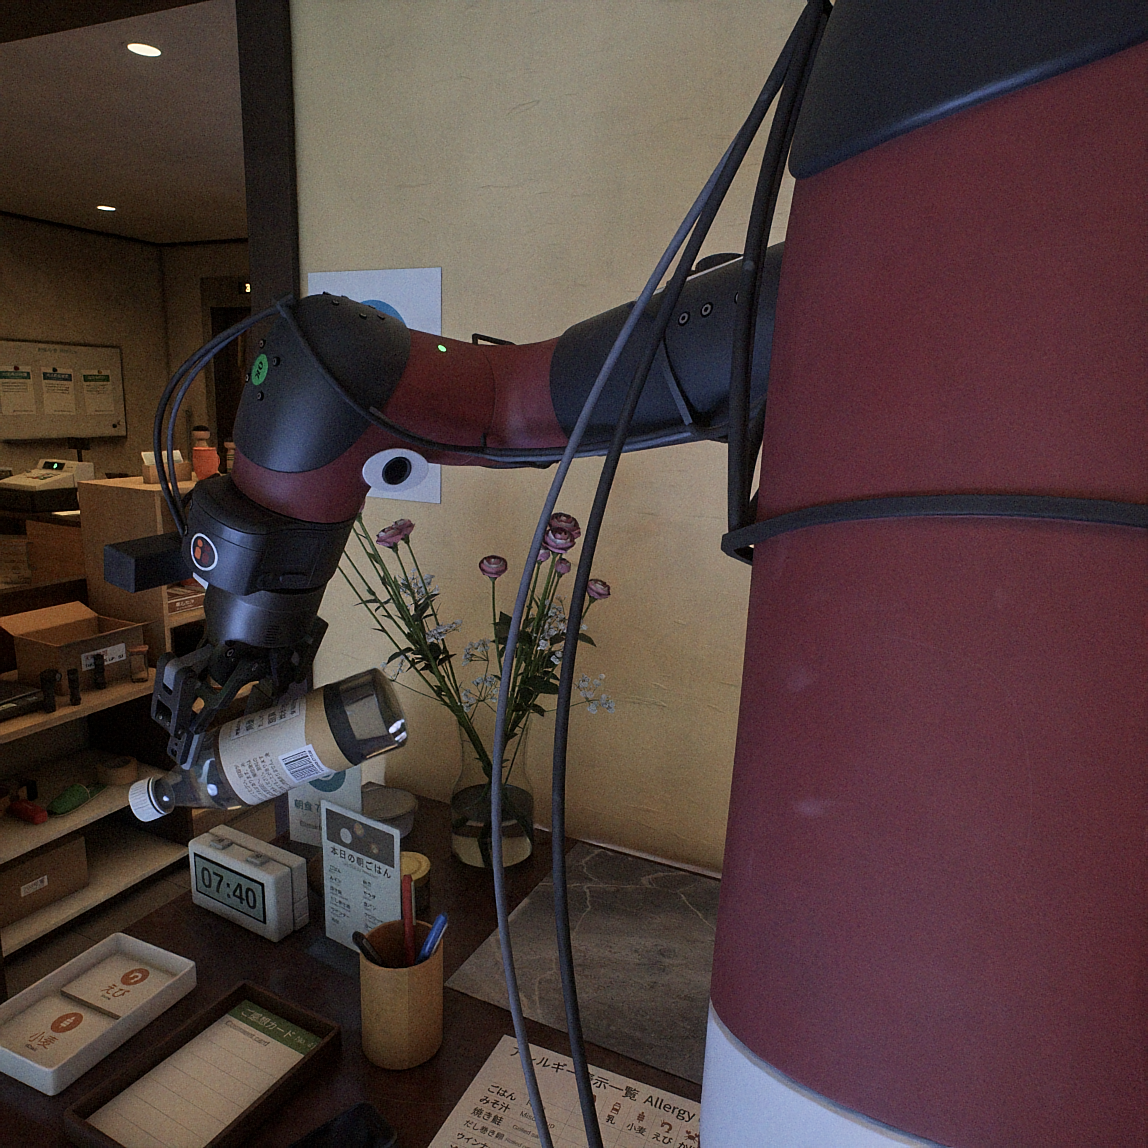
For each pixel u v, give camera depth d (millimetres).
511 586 1063
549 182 942
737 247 867
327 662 1224
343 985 784
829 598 169
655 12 859
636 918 899
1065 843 139
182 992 759
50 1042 695
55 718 2243
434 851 1020
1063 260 155
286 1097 654
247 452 500
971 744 146
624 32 876
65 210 4970
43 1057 680
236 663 584
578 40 898
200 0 1251
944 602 153
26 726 2176
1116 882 138
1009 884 140
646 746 1021
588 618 1023
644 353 270
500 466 602
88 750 2811
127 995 749
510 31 929
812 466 181
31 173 4106
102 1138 596
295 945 838
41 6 1304
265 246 1116
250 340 3243
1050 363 153
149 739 2699
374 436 507
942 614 152
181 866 2743
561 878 277
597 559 1003
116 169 3949
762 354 406
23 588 2614
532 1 913
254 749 608
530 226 962
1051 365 152
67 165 3917
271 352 482
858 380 175
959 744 147
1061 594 145
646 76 875
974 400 157
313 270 1106
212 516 495
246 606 548
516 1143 624
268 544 507
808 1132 152
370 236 1058
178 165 3829
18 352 5266
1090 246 154
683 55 855
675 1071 695
